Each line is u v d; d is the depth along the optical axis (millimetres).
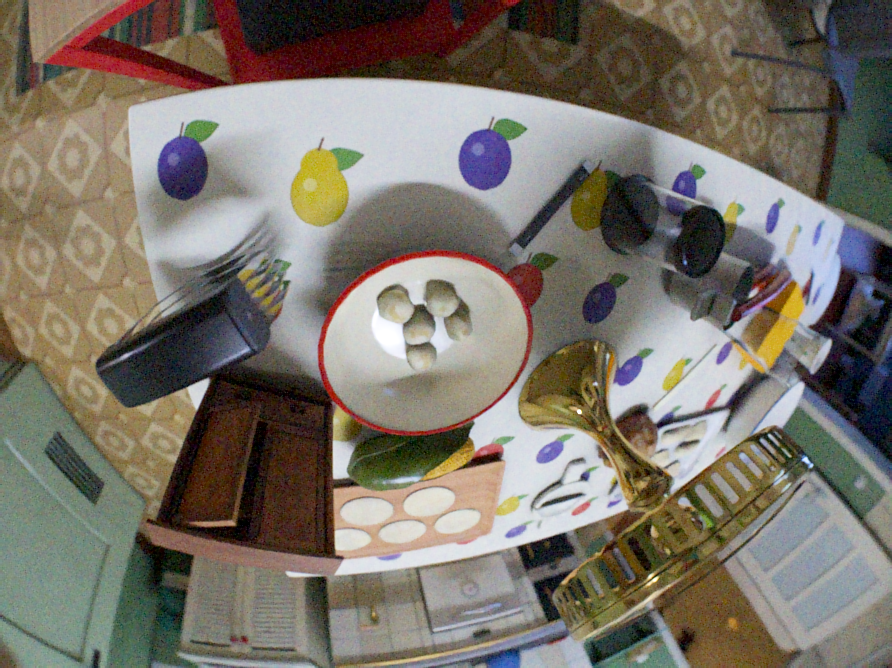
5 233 631
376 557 532
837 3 344
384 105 229
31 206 645
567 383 373
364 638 1103
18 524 538
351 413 281
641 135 278
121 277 871
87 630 580
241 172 227
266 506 206
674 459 623
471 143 256
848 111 602
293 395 313
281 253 264
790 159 1222
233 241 250
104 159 691
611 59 883
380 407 311
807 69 627
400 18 623
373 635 1121
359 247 277
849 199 1148
